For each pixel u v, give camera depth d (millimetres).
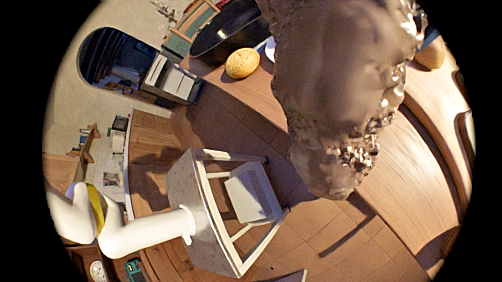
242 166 830
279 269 789
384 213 82
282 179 906
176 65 1073
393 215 74
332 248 632
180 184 378
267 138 1004
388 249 382
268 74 179
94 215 78
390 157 88
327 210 714
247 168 809
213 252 276
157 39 900
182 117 1816
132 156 799
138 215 505
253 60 173
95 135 759
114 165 907
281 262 796
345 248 581
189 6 696
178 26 766
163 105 2649
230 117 1232
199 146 1445
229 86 220
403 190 73
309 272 661
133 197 565
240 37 166
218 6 287
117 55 1714
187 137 1631
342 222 643
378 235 471
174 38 866
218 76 245
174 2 601
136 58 2717
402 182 75
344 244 595
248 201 666
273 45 164
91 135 653
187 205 348
